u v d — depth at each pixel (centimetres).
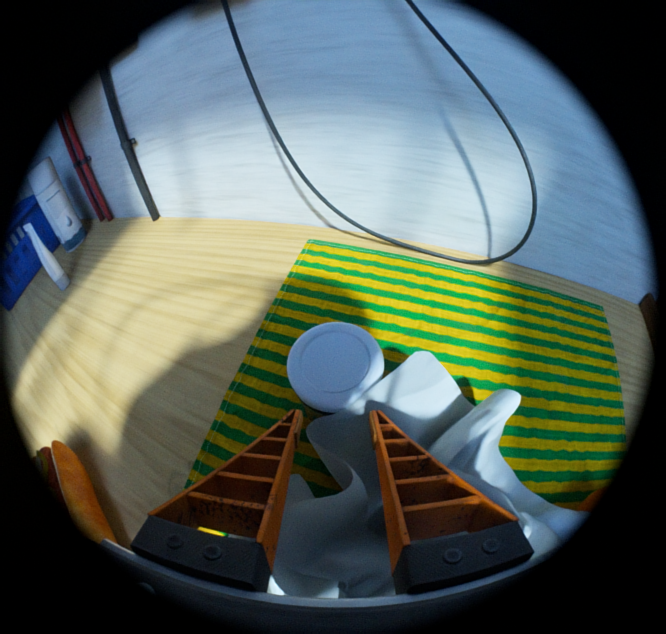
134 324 27.7
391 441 9.9
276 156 29.1
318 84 21.5
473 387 20.6
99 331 27.5
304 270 30.1
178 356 24.8
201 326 26.8
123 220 44.1
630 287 22.6
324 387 15.4
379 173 27.4
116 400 21.9
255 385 22.5
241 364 23.8
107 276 33.9
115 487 16.6
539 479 15.0
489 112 18.4
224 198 35.9
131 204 42.0
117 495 16.1
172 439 19.8
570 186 19.5
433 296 26.7
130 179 37.2
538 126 17.1
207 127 27.8
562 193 20.5
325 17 15.8
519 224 25.4
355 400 14.8
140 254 35.8
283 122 25.6
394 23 14.9
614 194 17.0
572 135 15.8
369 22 15.4
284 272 30.3
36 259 38.6
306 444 19.3
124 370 24.0
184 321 27.3
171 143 30.4
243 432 20.1
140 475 17.6
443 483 7.4
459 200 26.4
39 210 36.0
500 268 28.6
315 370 16.1
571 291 25.7
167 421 20.7
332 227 34.7
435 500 7.5
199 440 19.8
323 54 18.9
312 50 18.8
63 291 33.6
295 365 16.3
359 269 29.6
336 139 25.8
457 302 26.0
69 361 24.9
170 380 23.2
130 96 24.8
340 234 33.6
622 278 22.6
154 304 29.2
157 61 20.7
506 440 17.5
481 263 27.7
